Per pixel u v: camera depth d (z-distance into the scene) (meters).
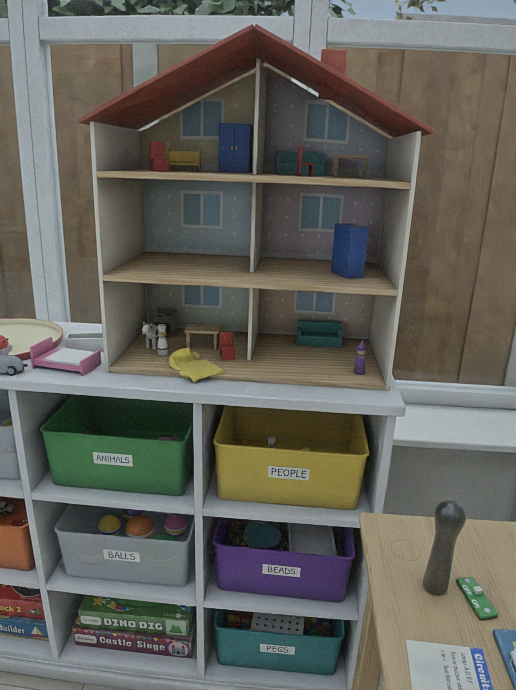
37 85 1.443
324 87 1.022
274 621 1.396
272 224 1.242
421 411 1.628
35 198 1.553
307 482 1.112
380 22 1.323
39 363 1.086
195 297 1.320
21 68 1.430
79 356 1.096
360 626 1.199
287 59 0.952
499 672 0.643
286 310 1.311
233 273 1.069
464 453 1.678
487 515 1.751
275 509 1.129
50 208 1.560
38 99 1.455
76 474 1.159
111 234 1.051
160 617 1.322
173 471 1.132
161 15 1.361
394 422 1.013
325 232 1.238
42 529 1.213
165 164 1.033
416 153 0.893
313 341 1.253
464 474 1.704
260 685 1.296
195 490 1.106
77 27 1.385
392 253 1.058
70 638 1.389
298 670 1.313
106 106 0.900
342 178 0.974
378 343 1.168
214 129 1.180
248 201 1.229
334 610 1.200
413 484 1.733
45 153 1.506
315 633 1.387
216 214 1.245
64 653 1.343
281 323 1.324
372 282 1.034
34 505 1.168
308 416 1.372
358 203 1.209
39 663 1.333
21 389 1.041
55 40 1.411
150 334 1.176
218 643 1.302
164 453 1.116
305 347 1.243
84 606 1.343
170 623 1.326
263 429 1.395
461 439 1.465
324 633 1.418
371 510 1.120
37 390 1.039
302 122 1.160
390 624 0.715
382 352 1.110
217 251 1.275
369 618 0.951
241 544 1.343
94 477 1.158
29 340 1.250
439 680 0.632
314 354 1.200
